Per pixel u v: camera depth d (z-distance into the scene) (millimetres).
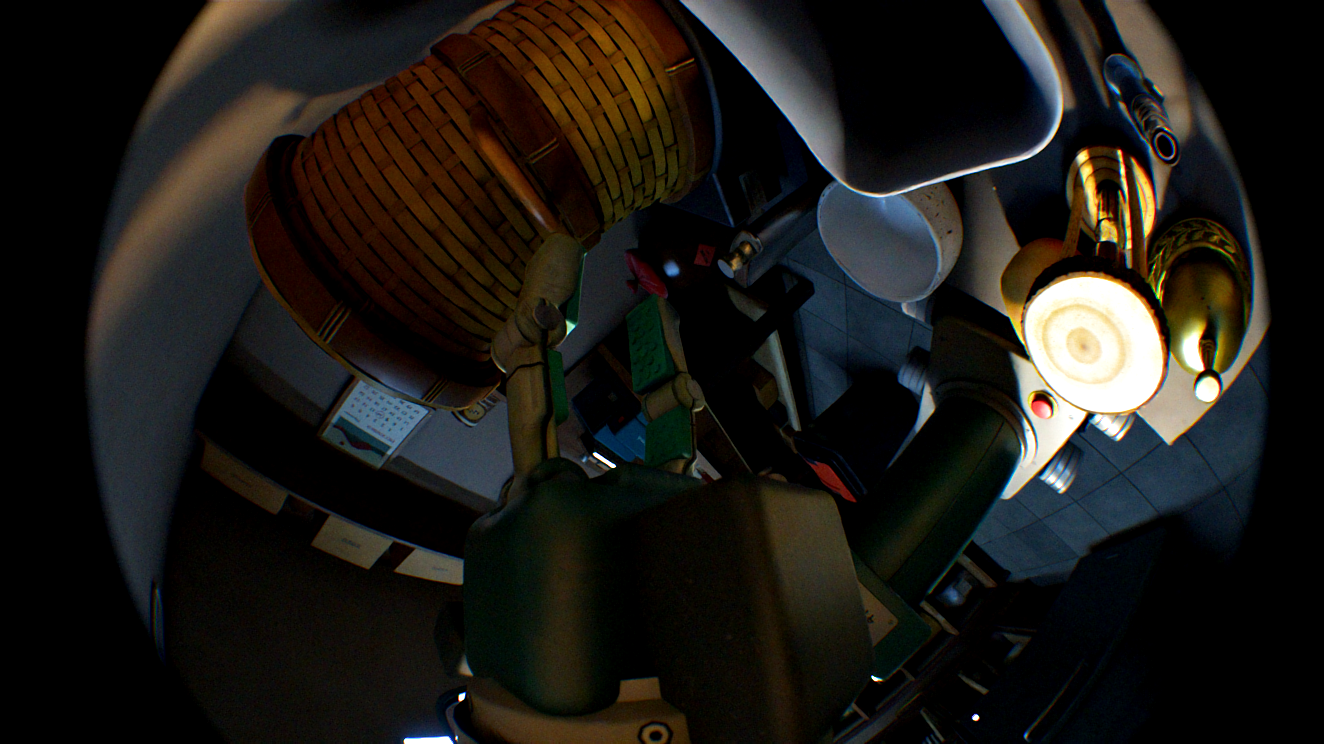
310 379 913
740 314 1723
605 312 1605
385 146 147
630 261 1299
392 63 345
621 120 222
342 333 151
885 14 135
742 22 127
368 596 1196
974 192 196
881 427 1259
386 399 1154
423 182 167
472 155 180
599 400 1521
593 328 1613
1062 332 82
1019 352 300
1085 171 94
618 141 233
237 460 565
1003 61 99
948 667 1342
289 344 805
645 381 109
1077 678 231
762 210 1214
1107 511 518
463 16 367
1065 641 398
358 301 161
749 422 2932
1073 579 588
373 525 1083
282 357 798
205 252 182
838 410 1534
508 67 170
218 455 504
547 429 66
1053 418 284
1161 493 280
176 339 175
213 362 480
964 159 95
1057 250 135
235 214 224
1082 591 487
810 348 1860
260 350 719
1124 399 62
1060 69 69
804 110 146
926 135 121
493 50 166
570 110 199
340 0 96
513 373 71
